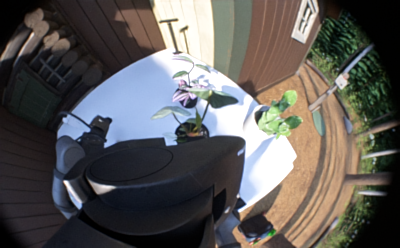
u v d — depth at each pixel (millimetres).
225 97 228
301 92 1246
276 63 666
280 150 366
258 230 470
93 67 576
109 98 579
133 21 416
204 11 207
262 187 330
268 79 981
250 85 912
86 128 266
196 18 299
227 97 218
